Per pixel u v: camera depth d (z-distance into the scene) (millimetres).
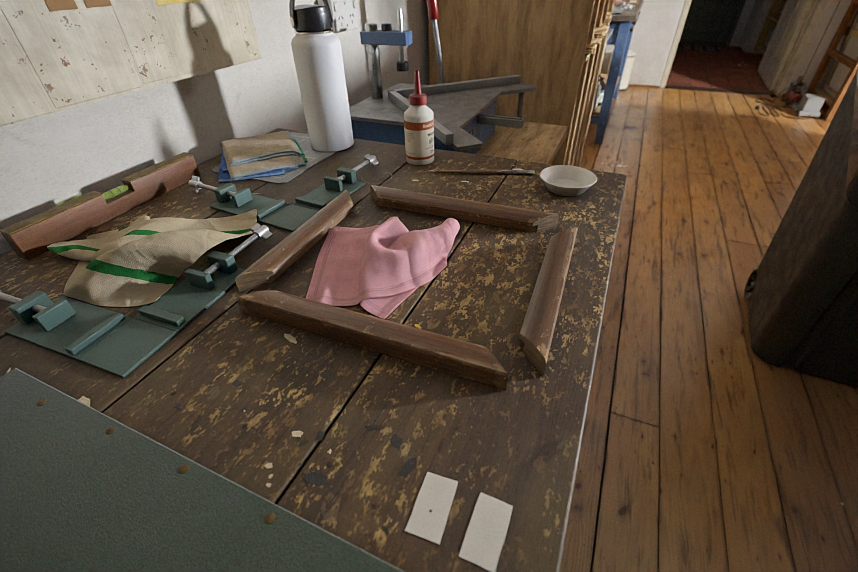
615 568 1031
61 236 591
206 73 819
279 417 355
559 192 659
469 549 271
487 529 280
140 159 742
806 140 3276
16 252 562
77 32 588
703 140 3342
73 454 329
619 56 2952
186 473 314
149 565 266
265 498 301
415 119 730
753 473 1208
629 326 1699
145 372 399
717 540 1074
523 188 693
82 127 651
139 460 323
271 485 308
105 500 299
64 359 415
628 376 1498
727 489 1175
